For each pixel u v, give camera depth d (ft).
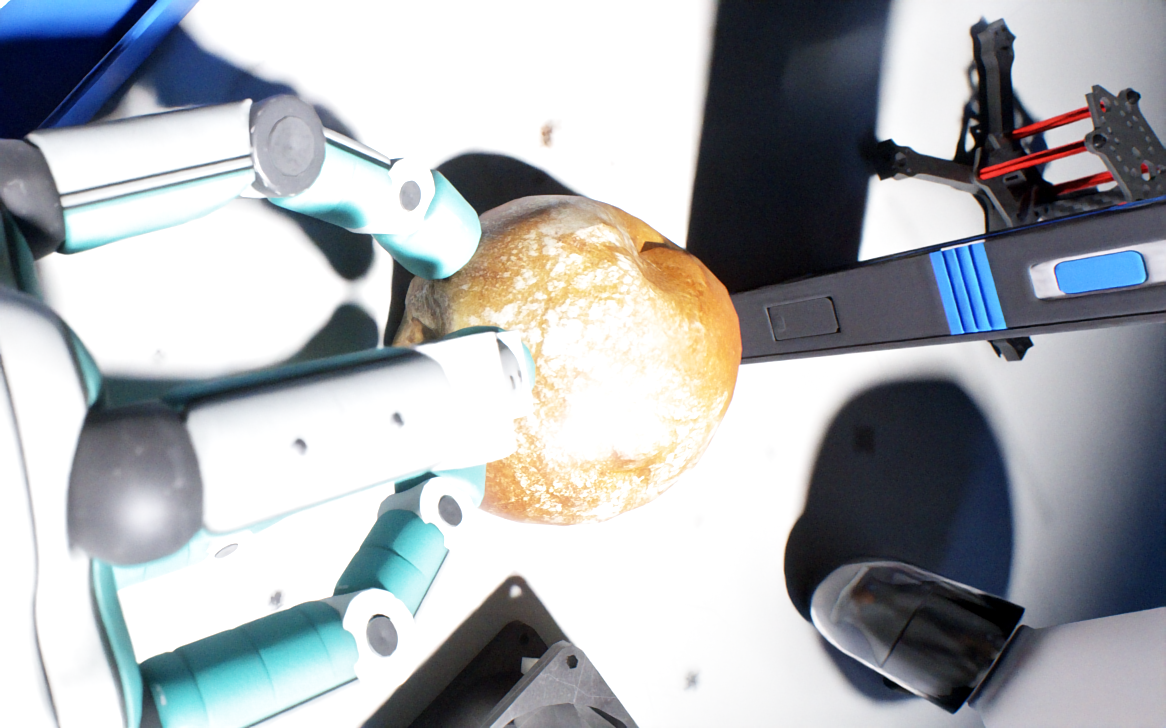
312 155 0.382
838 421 0.811
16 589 0.210
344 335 0.665
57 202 0.313
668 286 0.534
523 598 0.689
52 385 0.208
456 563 0.674
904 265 0.555
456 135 0.715
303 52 0.680
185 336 0.627
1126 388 0.944
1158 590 0.925
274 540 0.631
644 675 0.716
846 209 0.843
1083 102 0.974
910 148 0.846
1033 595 0.866
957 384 0.864
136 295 0.619
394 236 0.461
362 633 0.381
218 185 0.356
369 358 0.277
